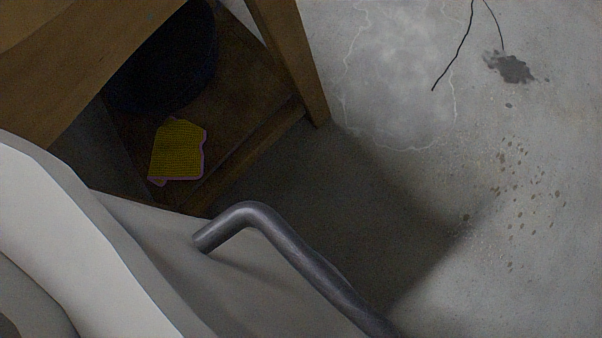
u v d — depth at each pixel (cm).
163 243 11.2
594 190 96.9
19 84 24.5
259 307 12.4
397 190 99.2
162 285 5.5
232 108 84.9
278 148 103.8
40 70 25.1
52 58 25.4
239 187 99.6
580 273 87.4
